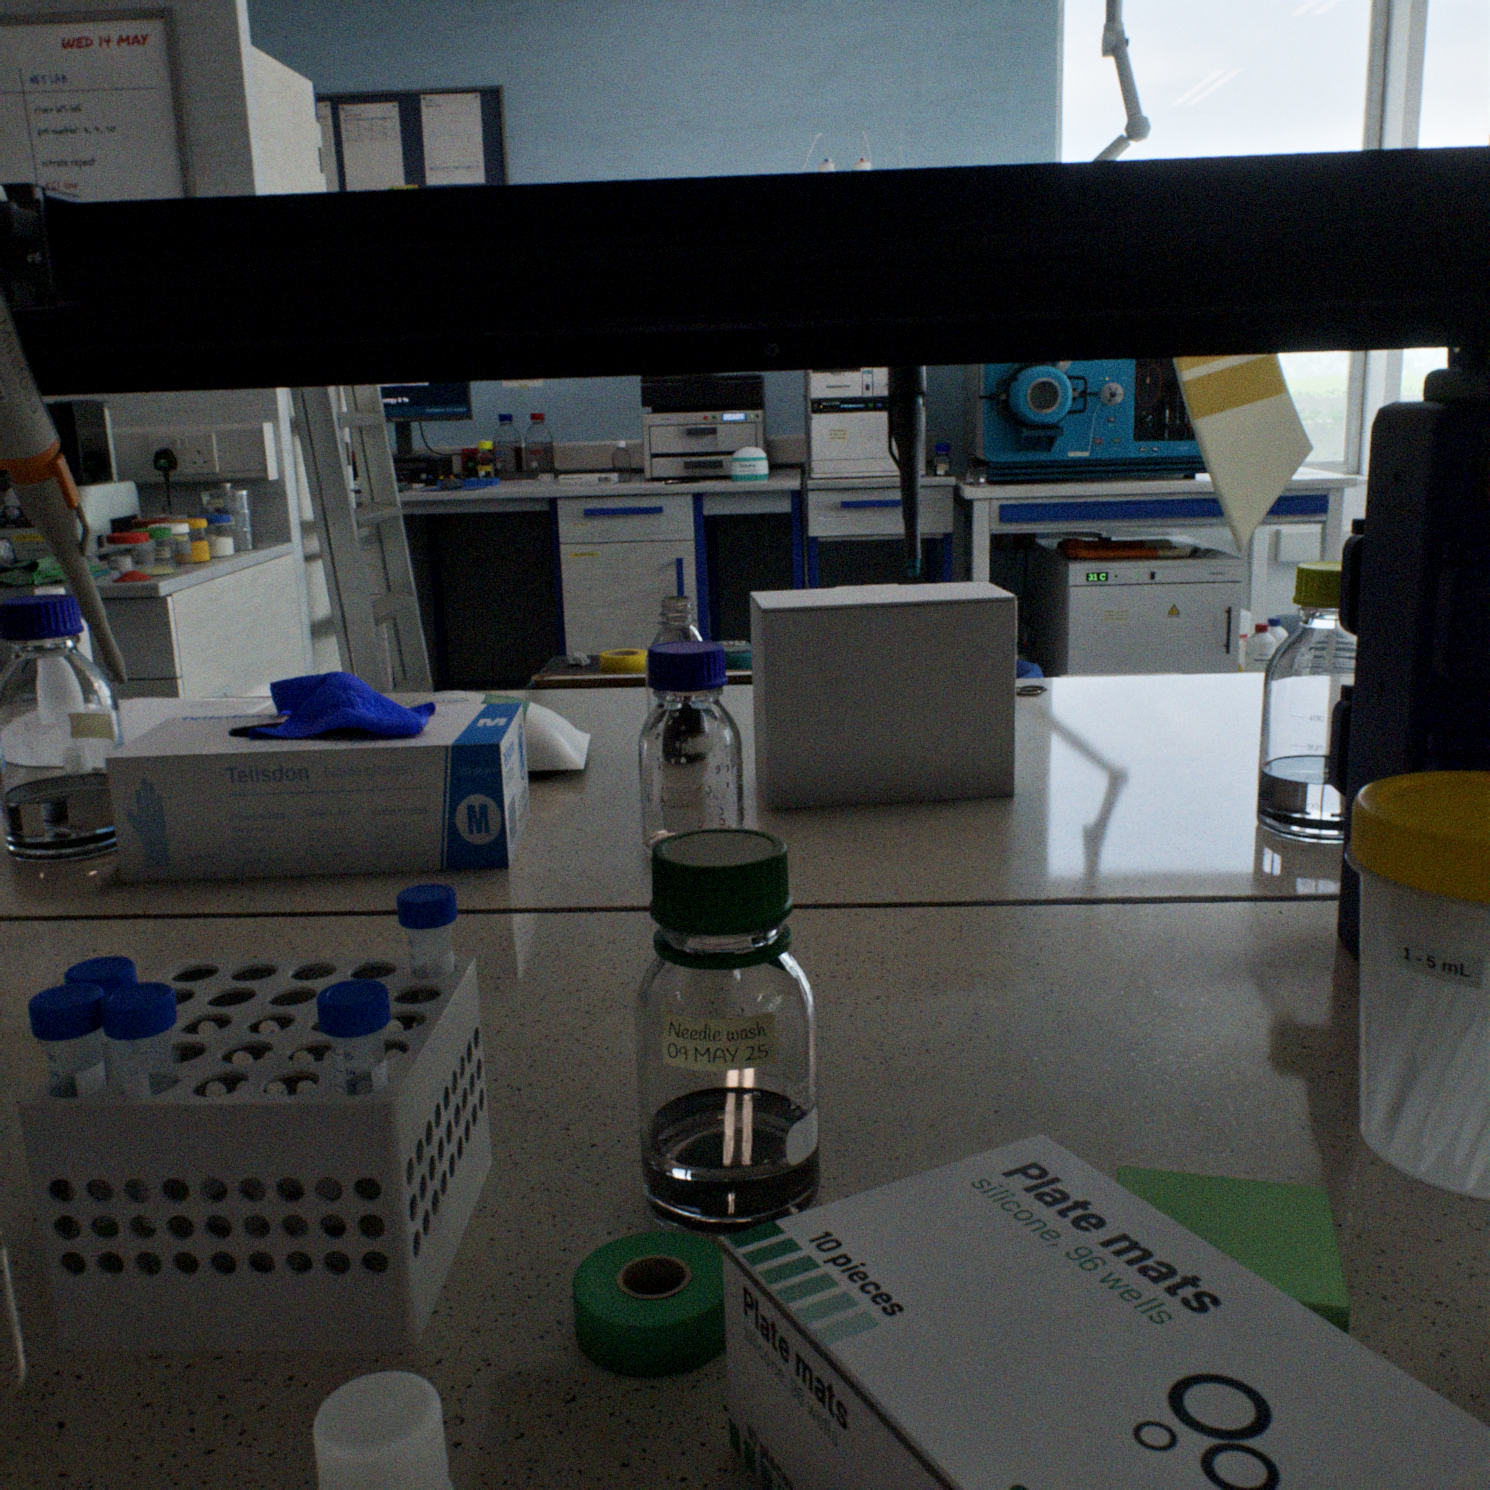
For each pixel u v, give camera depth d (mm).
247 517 3102
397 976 569
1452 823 547
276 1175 476
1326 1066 666
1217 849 971
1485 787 591
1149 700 1415
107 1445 449
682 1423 451
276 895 943
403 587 3785
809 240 574
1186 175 536
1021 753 1233
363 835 975
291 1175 476
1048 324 631
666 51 5091
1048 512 4565
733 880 524
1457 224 575
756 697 1132
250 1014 539
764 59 5083
